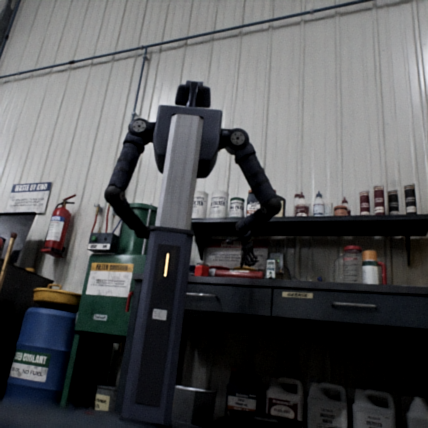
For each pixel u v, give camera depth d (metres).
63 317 2.647
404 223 2.291
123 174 1.869
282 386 2.303
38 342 2.583
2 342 2.812
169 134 1.735
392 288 1.745
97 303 2.557
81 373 2.711
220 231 2.845
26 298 3.026
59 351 2.577
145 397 1.341
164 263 1.499
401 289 1.731
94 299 2.576
